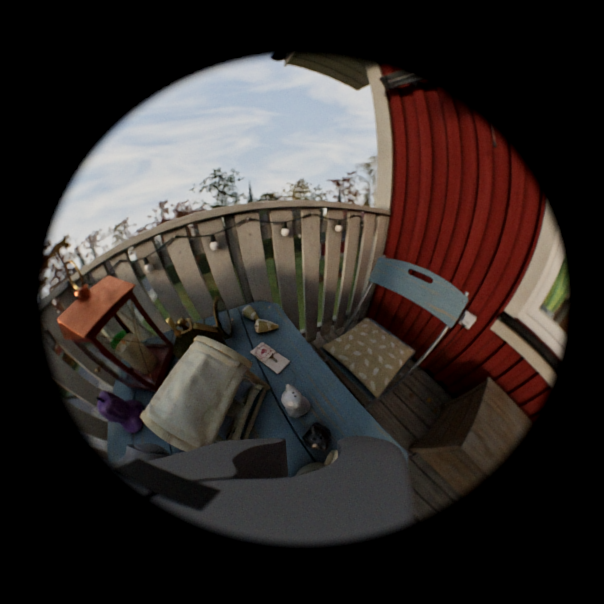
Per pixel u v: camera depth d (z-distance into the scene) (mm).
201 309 569
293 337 387
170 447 106
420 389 726
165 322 498
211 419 113
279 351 348
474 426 166
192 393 119
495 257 291
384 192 710
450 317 366
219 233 449
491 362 345
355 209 636
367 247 861
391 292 1027
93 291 100
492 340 363
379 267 614
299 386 269
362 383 482
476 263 407
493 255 305
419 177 471
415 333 902
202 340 182
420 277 765
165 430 67
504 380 233
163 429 67
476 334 464
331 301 982
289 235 591
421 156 364
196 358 157
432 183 430
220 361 170
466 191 293
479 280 414
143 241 298
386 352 548
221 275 542
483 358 409
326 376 287
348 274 914
